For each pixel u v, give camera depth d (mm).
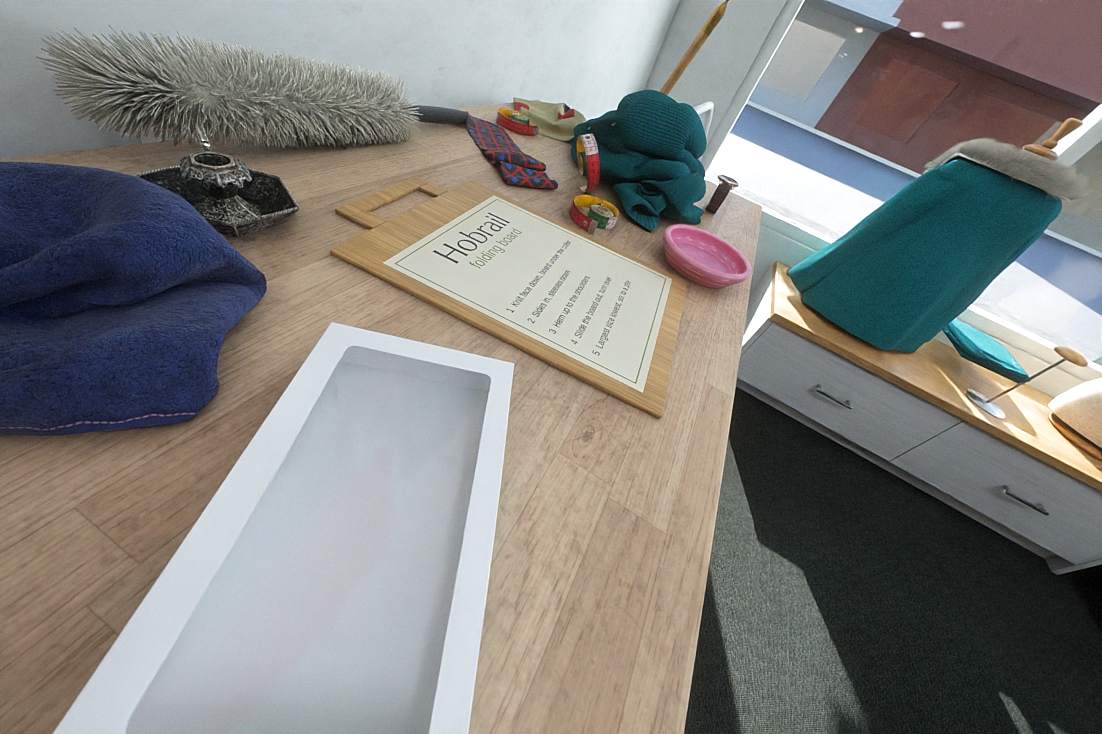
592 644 187
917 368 1562
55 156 317
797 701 1009
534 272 393
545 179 557
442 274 347
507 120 703
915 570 1418
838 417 1676
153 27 367
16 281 187
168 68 313
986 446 1475
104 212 219
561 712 167
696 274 476
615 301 399
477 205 459
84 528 164
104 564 158
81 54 276
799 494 1514
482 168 554
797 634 1131
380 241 355
